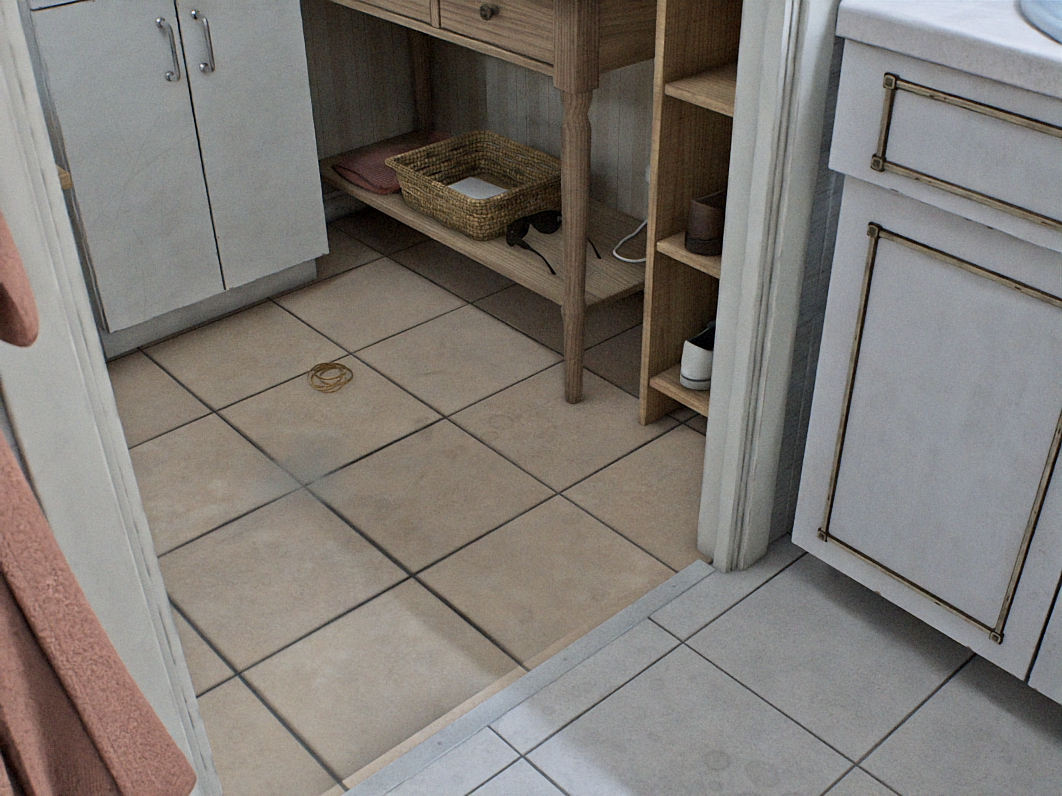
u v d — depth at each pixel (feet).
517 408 6.985
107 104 6.510
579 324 6.686
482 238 7.415
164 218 7.075
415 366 7.367
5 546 2.496
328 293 8.150
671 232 6.210
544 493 6.317
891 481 4.892
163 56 6.615
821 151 4.747
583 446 6.671
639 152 7.710
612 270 7.107
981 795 4.687
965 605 4.856
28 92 2.505
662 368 6.700
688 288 6.536
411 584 5.725
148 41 6.513
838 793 4.705
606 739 4.939
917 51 3.908
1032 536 4.450
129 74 6.522
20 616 2.641
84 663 2.798
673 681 5.210
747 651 5.361
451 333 7.702
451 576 5.774
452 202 7.386
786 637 5.434
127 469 3.116
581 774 4.788
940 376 4.487
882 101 4.125
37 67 6.262
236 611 5.560
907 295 4.451
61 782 2.957
